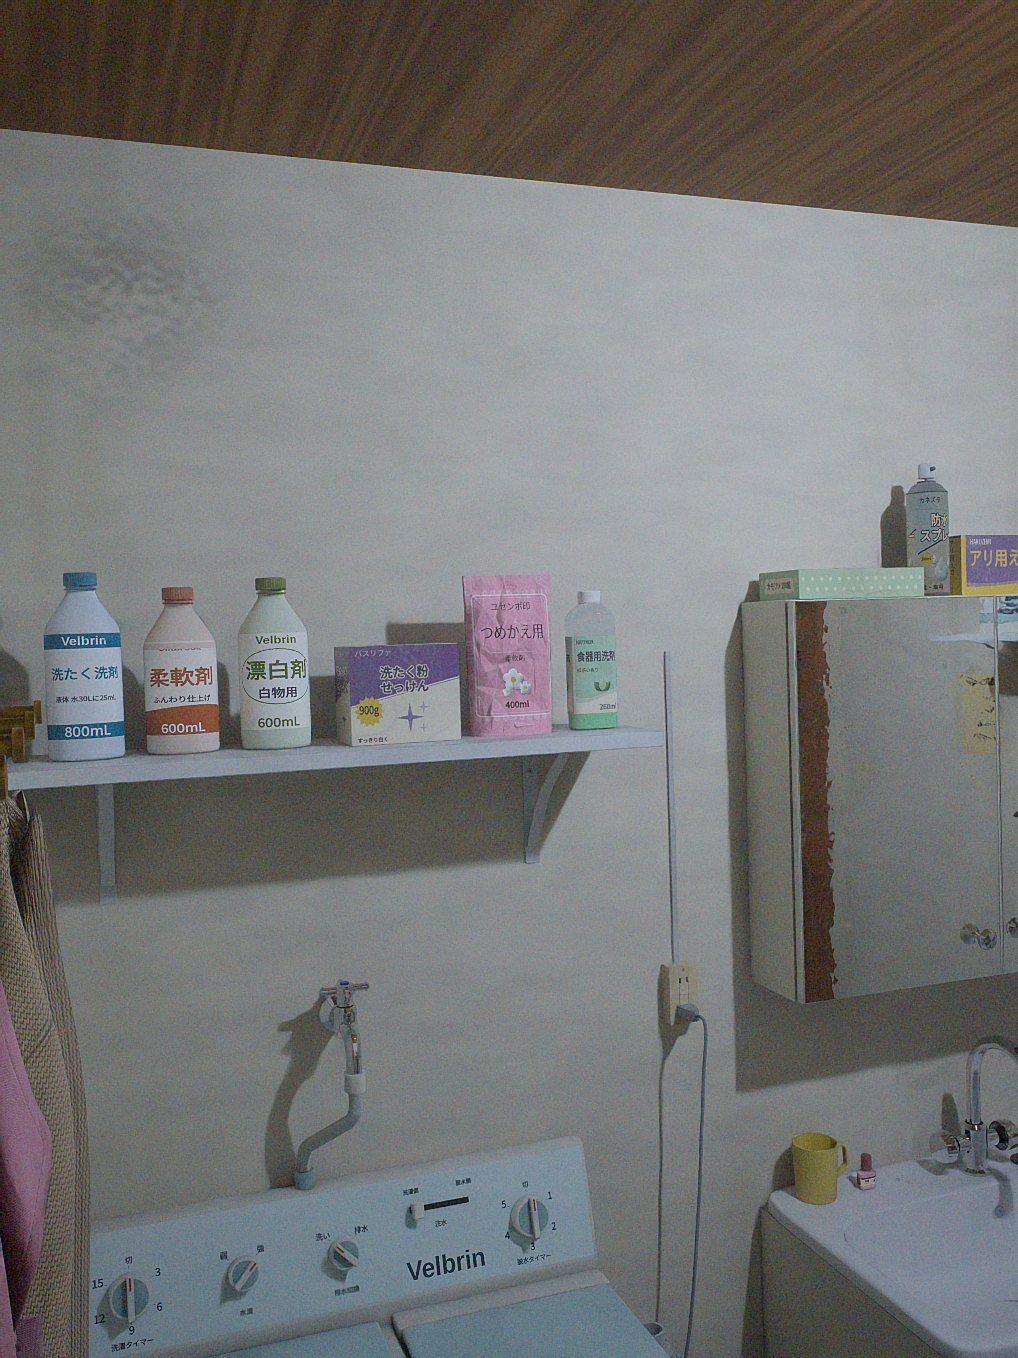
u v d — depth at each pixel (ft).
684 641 6.419
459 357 5.985
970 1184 6.602
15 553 5.336
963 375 6.975
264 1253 5.569
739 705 6.534
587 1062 6.280
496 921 6.102
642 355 6.309
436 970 6.004
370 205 5.826
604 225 6.226
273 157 5.671
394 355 5.878
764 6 4.452
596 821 6.272
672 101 5.231
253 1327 5.474
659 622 6.369
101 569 5.455
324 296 5.761
